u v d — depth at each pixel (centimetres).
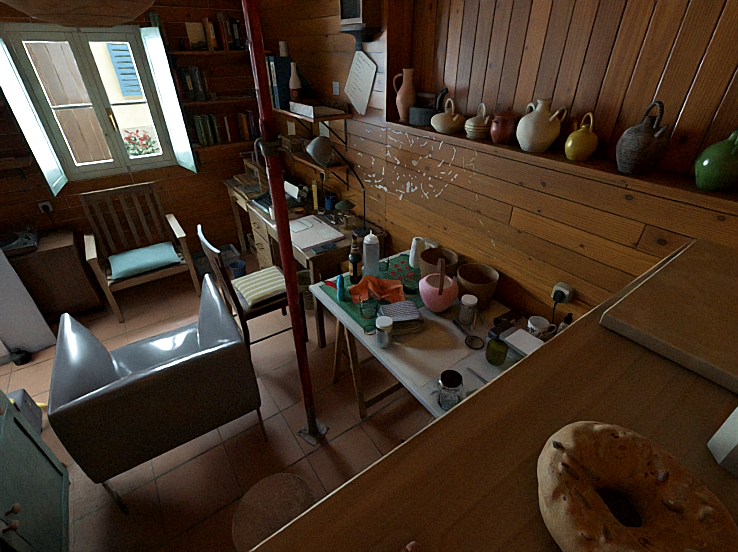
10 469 129.6
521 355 142.4
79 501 169.0
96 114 267.1
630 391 25.7
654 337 28.5
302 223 251.5
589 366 27.7
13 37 228.1
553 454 19.1
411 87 193.3
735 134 98.9
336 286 186.8
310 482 176.1
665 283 34.8
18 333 240.2
